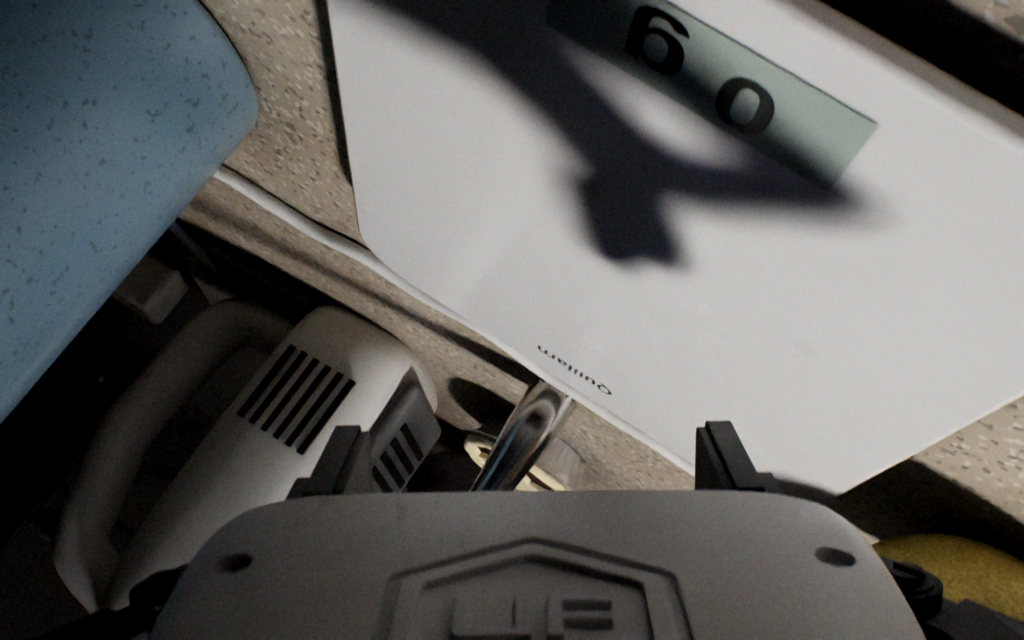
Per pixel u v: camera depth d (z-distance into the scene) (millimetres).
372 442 505
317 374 510
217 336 563
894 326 226
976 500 314
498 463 433
